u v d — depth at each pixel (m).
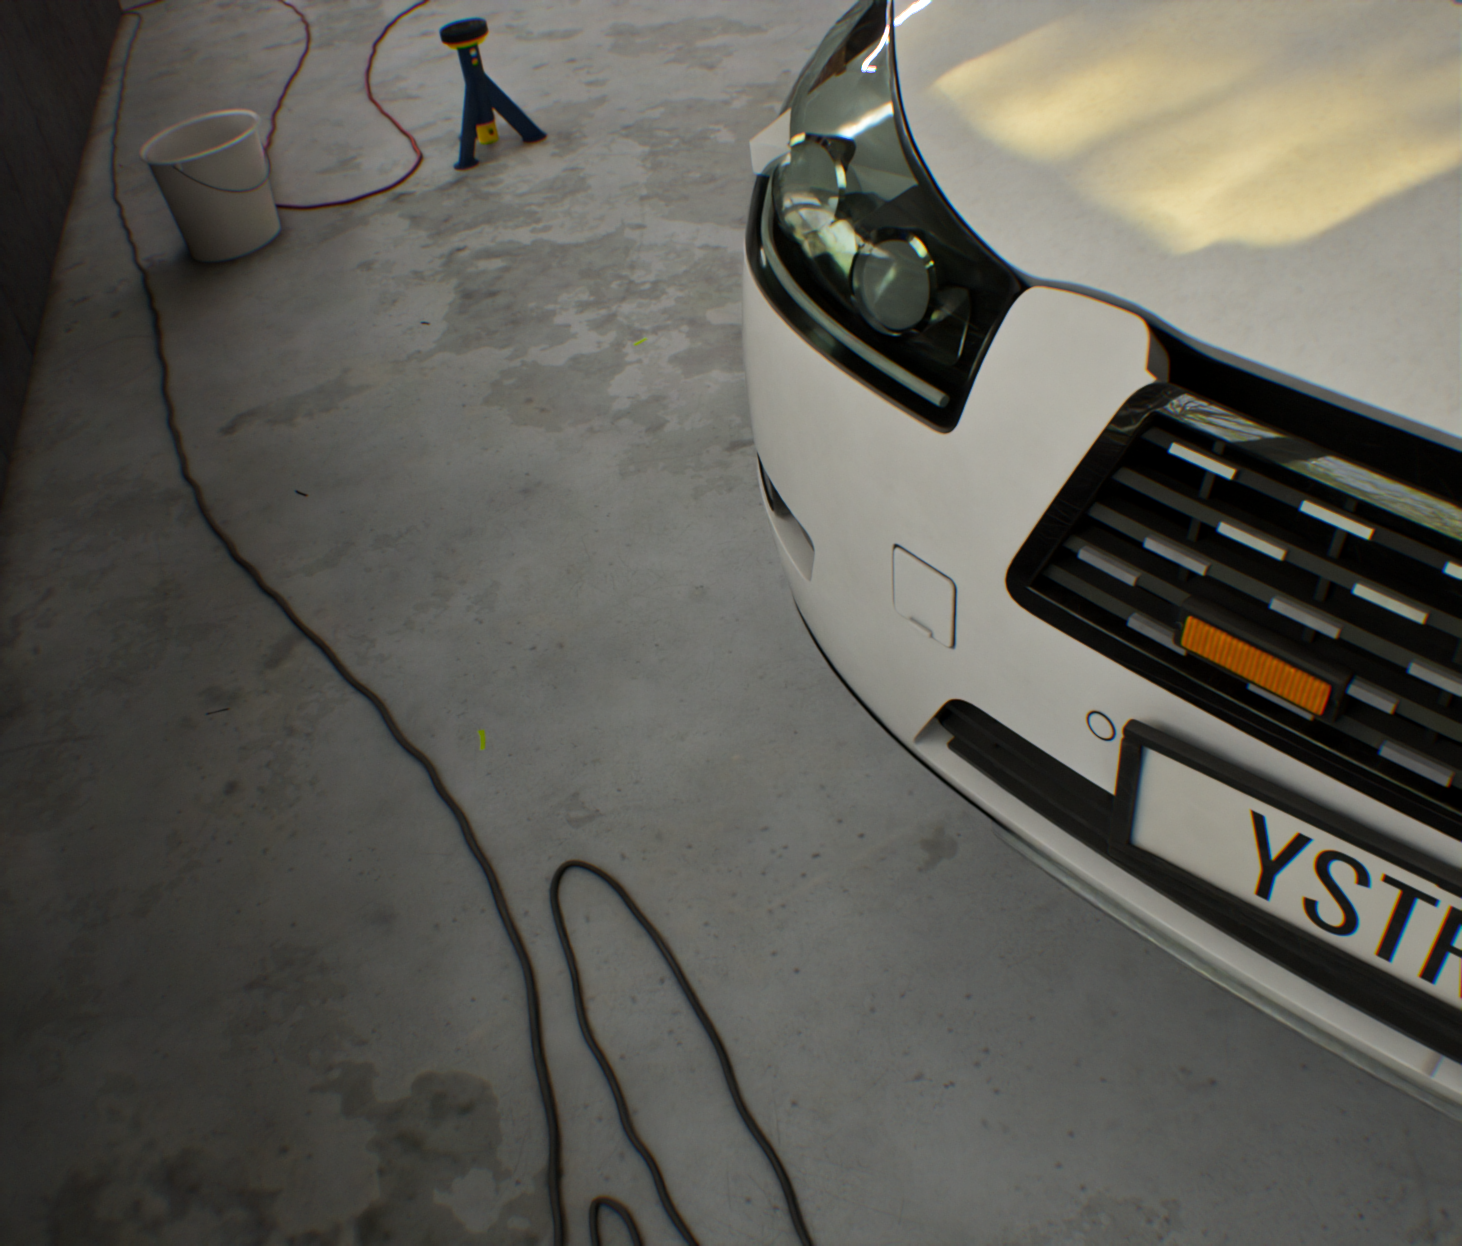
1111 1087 1.215
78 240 3.137
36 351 2.696
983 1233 1.127
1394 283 0.750
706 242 2.606
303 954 1.451
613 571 1.882
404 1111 1.291
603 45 3.634
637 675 1.720
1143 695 0.871
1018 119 0.993
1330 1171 1.114
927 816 1.490
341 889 1.516
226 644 1.874
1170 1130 1.172
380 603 1.896
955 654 1.017
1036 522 0.887
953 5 1.151
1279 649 0.770
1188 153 0.896
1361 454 0.867
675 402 2.185
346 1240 1.191
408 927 1.464
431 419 2.247
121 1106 1.323
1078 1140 1.180
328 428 2.273
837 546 1.095
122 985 1.443
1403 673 0.854
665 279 2.511
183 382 2.480
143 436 2.350
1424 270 0.747
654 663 1.732
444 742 1.673
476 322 2.484
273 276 2.777
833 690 1.655
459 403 2.273
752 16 3.668
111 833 1.623
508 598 1.867
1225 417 0.771
